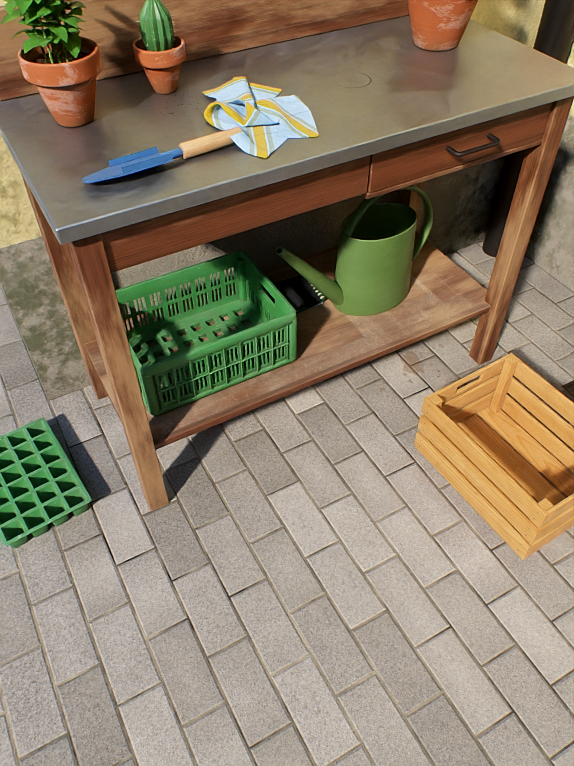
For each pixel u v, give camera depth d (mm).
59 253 1529
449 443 1608
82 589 1499
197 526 1611
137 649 1406
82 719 1311
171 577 1519
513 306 2174
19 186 1454
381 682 1358
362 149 1191
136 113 1266
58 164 1132
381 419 1843
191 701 1334
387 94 1321
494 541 1580
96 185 1085
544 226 2233
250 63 1431
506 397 1805
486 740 1283
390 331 1768
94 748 1275
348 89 1337
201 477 1710
